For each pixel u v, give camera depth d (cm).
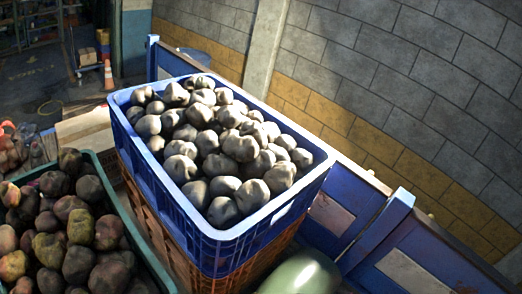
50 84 283.6
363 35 134.2
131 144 45.4
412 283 58.4
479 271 42.1
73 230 35.2
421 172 135.5
